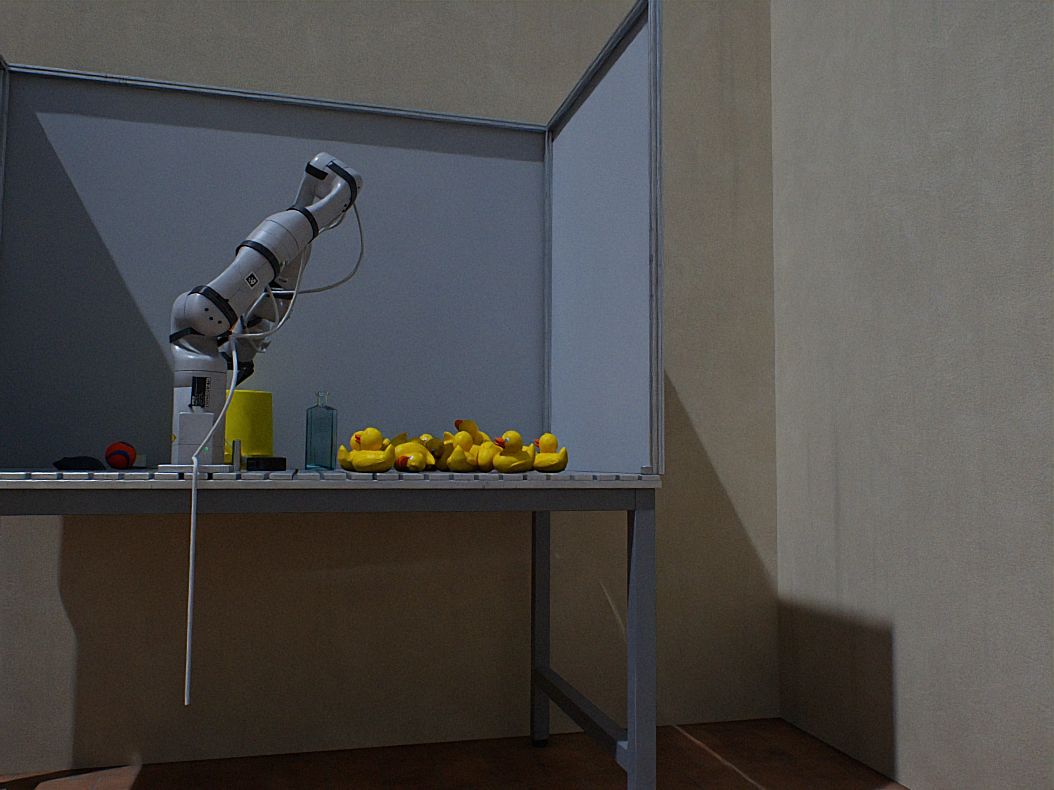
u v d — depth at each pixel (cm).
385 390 244.3
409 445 180.0
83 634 226.4
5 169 222.6
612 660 261.7
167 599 232.0
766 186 285.9
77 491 147.8
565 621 258.9
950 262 204.8
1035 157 181.2
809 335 262.9
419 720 246.3
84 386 224.0
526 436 254.2
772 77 288.4
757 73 288.0
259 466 187.8
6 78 222.3
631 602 174.8
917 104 217.6
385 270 246.6
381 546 247.0
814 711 255.3
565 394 241.1
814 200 262.0
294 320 239.1
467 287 252.6
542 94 268.5
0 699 220.7
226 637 235.1
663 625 266.5
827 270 254.4
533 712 244.6
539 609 246.1
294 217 170.4
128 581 230.0
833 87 253.7
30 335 221.5
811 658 257.5
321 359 240.3
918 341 215.1
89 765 224.7
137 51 239.7
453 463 179.2
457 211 253.4
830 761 233.5
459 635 250.8
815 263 260.6
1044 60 179.5
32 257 222.9
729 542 273.9
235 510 154.2
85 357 224.6
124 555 230.2
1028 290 182.1
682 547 269.8
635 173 193.6
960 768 197.7
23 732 221.5
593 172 222.3
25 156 224.1
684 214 277.8
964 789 196.3
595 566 262.4
